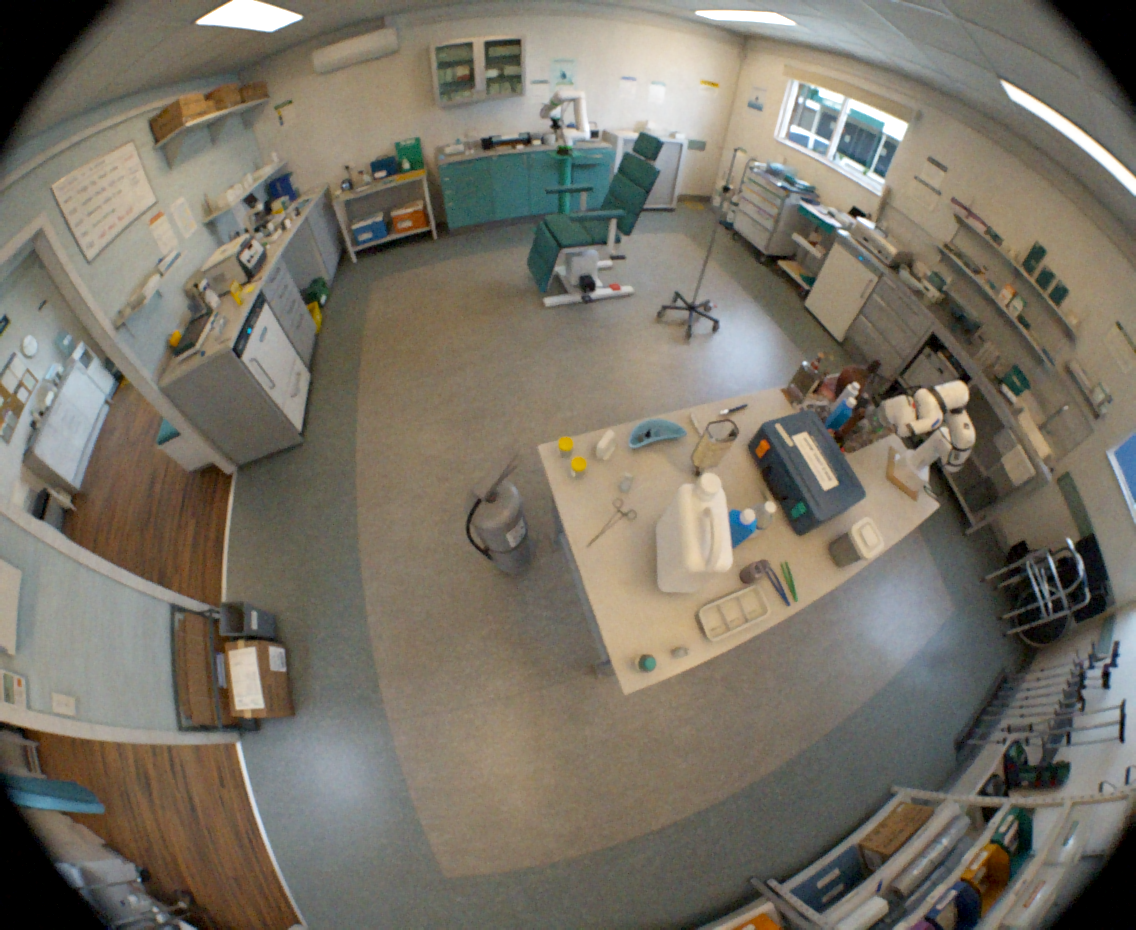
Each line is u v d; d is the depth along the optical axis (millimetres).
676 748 1315
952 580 1679
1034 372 1291
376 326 2625
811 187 2628
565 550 1607
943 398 744
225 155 1433
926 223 1788
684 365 2482
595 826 1115
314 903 625
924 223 1807
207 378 1327
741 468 1129
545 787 1211
